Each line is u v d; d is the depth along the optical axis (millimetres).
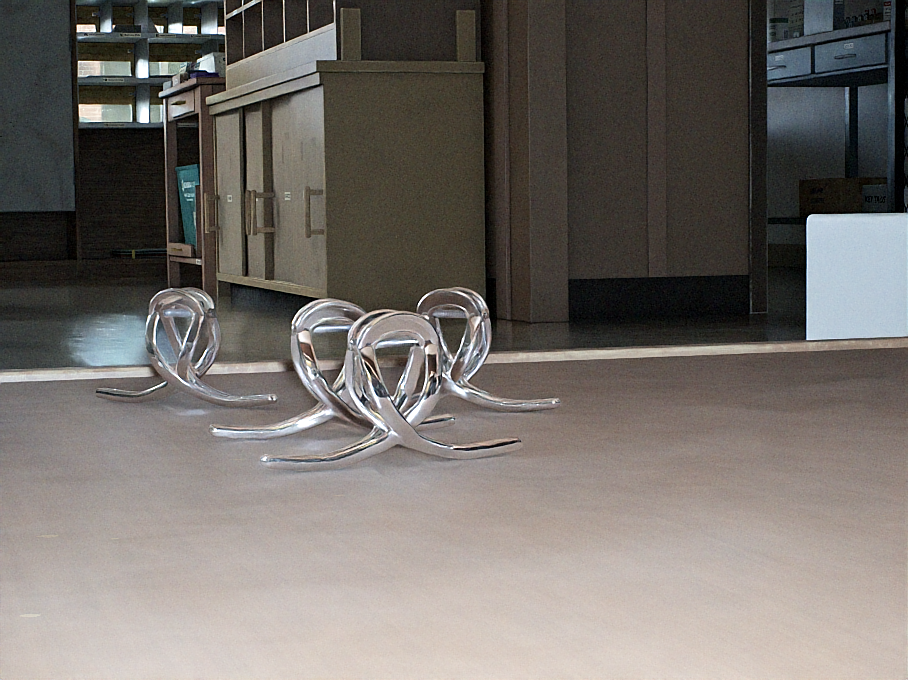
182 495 669
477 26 4858
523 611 470
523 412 924
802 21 8260
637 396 994
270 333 4376
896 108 6151
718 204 4869
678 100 4819
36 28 7973
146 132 8534
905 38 6106
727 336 4078
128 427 882
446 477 705
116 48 8465
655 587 498
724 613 465
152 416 928
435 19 4824
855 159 7742
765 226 4899
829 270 2118
